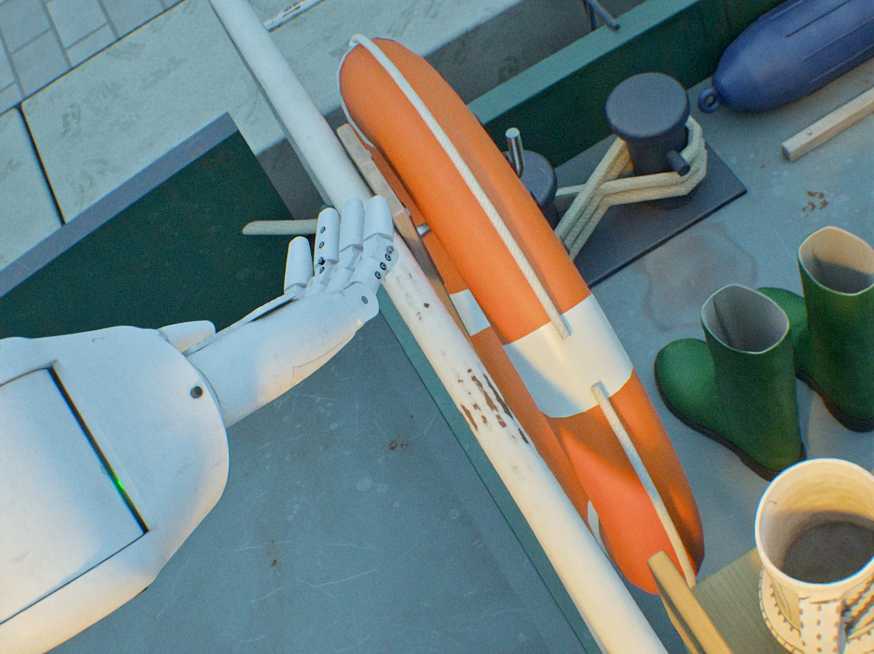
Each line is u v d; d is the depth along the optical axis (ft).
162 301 7.318
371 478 7.219
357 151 3.934
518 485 3.309
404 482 7.152
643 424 3.761
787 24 7.389
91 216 6.814
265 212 7.287
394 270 3.735
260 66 4.318
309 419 7.518
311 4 6.363
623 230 7.519
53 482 1.482
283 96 4.206
